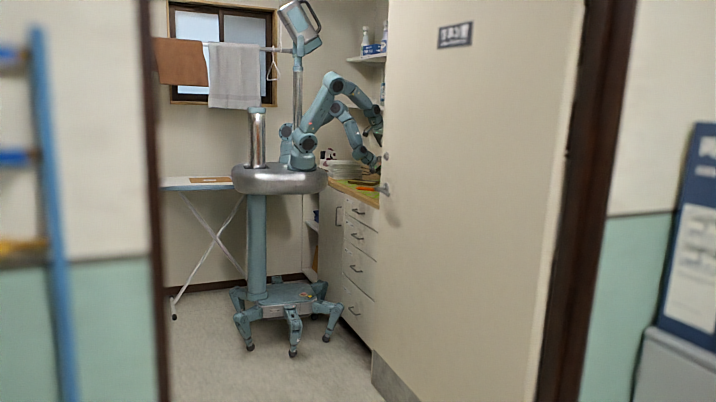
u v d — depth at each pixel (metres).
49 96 0.666
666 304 1.309
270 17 3.373
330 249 3.070
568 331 1.315
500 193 1.474
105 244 0.766
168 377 0.911
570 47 1.218
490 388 1.565
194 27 3.221
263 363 2.584
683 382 1.237
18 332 0.744
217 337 2.840
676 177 1.282
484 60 1.511
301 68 2.581
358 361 2.641
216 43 2.917
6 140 0.687
